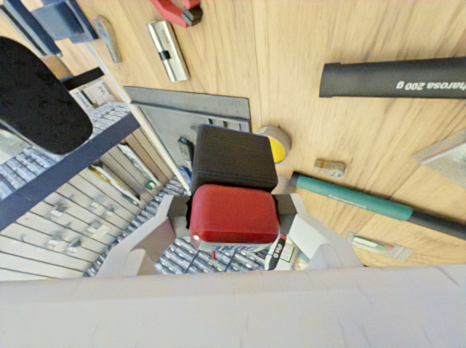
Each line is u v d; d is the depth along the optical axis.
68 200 1.458
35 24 0.238
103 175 1.521
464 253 0.235
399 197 0.219
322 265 0.066
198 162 0.084
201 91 0.249
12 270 1.297
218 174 0.084
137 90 0.319
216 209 0.074
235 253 1.453
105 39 0.249
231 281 0.051
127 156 1.749
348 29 0.131
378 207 0.225
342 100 0.169
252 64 0.185
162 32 0.197
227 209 0.075
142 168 1.854
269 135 0.221
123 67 0.294
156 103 0.320
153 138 0.447
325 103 0.179
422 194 0.201
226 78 0.213
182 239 1.628
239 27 0.166
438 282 0.052
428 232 0.238
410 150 0.173
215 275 0.053
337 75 0.143
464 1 0.100
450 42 0.113
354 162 0.213
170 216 0.081
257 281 0.051
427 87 0.121
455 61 0.110
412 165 0.182
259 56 0.176
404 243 0.278
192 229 0.072
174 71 0.230
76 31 0.249
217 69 0.210
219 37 0.181
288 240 0.437
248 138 0.103
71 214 1.507
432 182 0.185
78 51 1.691
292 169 0.277
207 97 0.248
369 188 0.231
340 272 0.054
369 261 0.375
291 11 0.139
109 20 0.235
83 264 1.709
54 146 0.752
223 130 0.101
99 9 0.229
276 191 0.285
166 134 0.390
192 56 0.214
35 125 0.681
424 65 0.117
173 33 0.200
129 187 1.891
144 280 0.051
